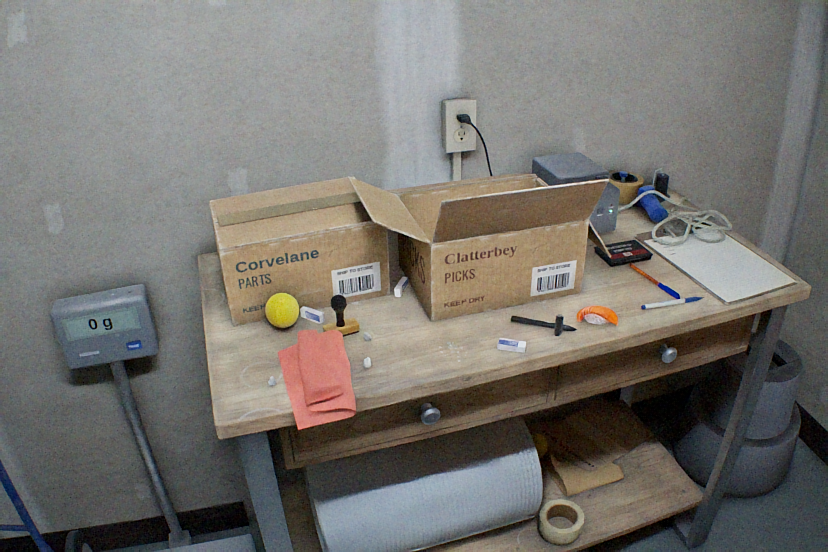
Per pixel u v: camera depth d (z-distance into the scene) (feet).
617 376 4.297
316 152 4.722
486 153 4.671
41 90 3.861
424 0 4.415
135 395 5.193
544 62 4.919
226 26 4.091
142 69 4.041
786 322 7.052
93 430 5.219
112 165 4.277
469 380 3.631
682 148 5.720
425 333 3.923
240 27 4.124
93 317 4.445
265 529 3.881
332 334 3.812
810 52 5.660
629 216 5.228
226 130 4.434
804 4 5.369
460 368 3.640
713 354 4.539
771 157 6.129
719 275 4.408
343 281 4.117
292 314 3.863
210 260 4.714
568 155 5.174
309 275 4.015
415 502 4.729
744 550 5.743
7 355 4.644
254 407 3.381
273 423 3.360
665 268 4.522
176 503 5.874
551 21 4.769
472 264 3.907
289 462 3.782
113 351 4.625
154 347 4.726
